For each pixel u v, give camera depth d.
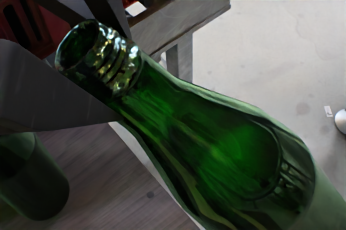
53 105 0.109
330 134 1.228
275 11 1.558
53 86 0.109
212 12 0.842
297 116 1.279
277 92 1.340
